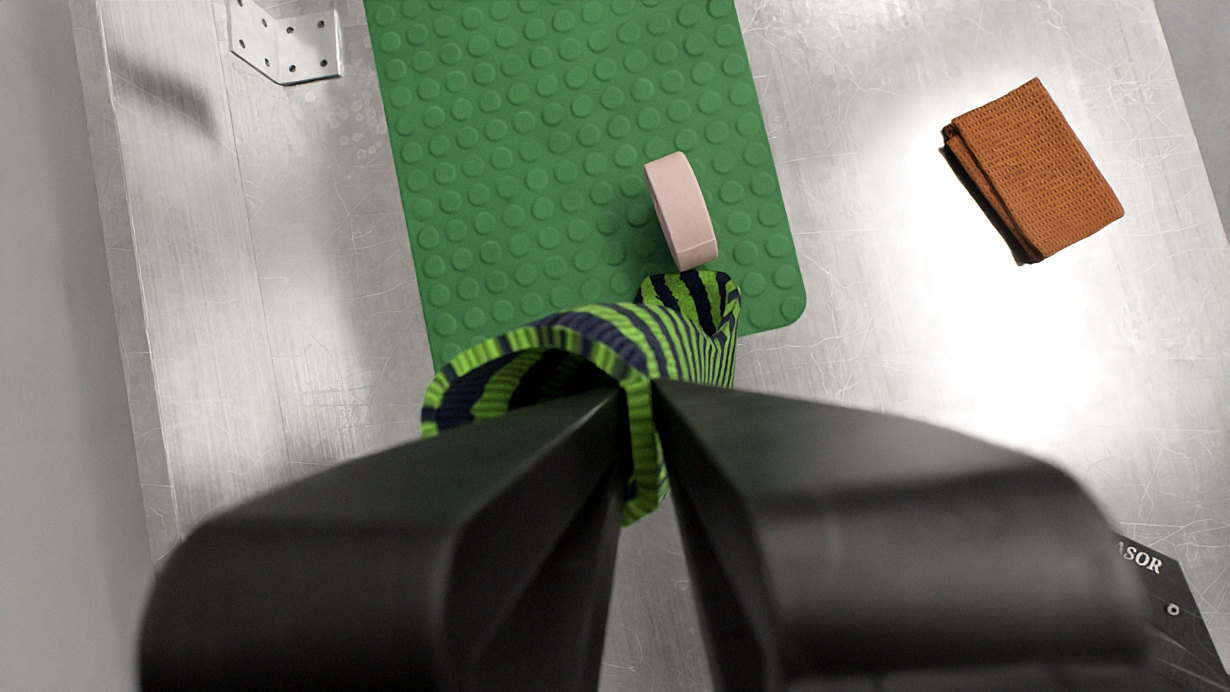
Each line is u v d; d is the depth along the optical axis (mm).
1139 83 382
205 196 415
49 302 386
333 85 452
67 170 418
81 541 372
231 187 443
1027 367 381
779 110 409
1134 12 385
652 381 108
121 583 391
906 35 402
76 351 396
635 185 416
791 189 405
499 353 114
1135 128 381
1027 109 380
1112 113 383
